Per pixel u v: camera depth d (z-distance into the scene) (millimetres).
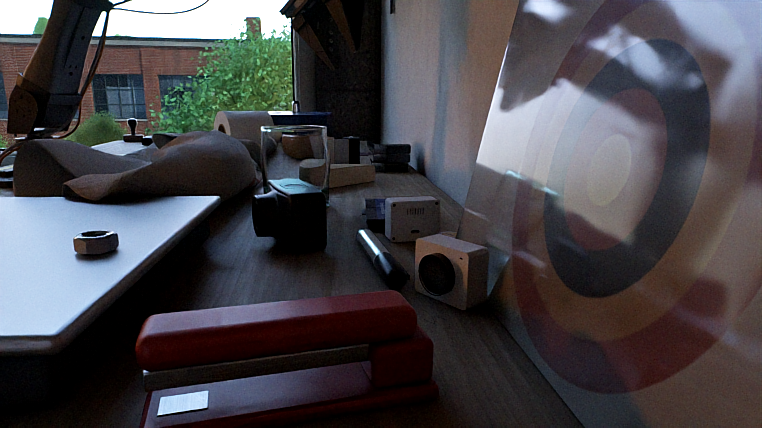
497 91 422
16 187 527
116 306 284
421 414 235
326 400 231
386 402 236
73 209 429
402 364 238
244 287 386
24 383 219
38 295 248
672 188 201
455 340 306
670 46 219
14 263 293
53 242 335
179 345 206
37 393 221
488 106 597
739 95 178
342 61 1611
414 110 1065
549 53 338
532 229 311
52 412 233
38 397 221
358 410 233
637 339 203
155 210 429
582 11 304
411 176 923
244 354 215
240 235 527
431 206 510
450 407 240
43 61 780
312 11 726
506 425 228
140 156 825
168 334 207
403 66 1194
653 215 209
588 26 293
